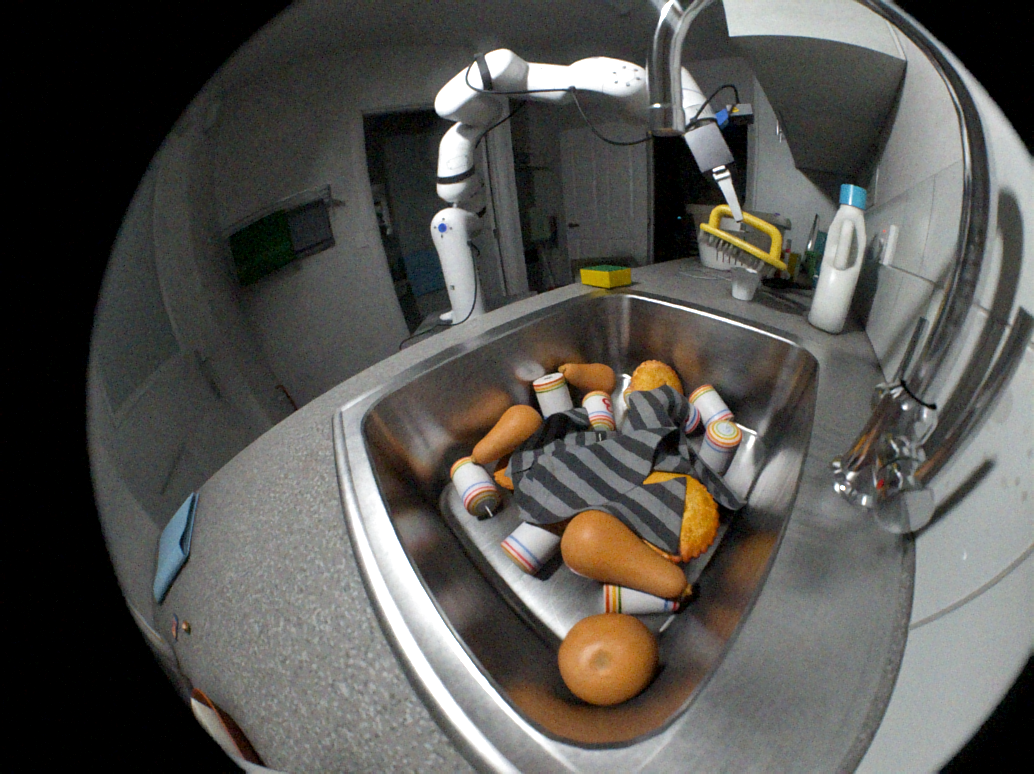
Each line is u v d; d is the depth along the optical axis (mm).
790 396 338
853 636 67
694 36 595
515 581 261
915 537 92
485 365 357
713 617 130
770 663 72
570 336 458
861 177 518
